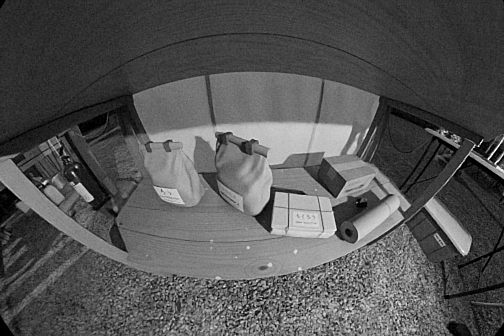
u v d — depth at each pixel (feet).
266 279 1.374
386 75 0.366
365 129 2.275
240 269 0.874
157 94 1.556
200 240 1.090
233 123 2.103
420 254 0.848
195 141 2.196
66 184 1.490
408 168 3.345
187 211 1.389
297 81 1.711
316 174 1.961
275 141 2.367
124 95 0.953
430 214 0.929
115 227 0.965
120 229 0.969
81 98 0.276
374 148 1.983
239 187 1.110
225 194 1.300
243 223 1.290
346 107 1.999
